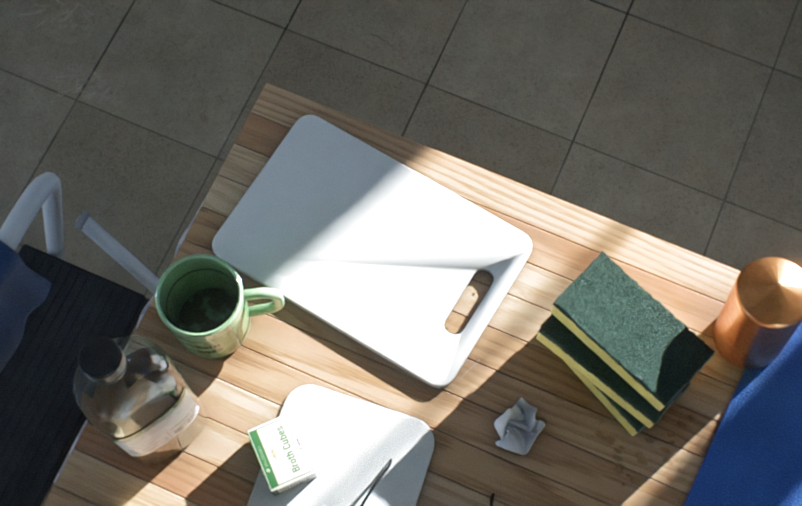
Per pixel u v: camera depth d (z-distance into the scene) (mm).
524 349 1193
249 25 2337
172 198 2216
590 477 1151
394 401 1175
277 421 1135
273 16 2344
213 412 1172
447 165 1259
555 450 1160
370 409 1170
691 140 2256
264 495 1142
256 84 2294
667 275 1219
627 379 1110
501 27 2336
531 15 2345
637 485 1149
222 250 1218
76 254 2179
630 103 2282
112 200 2214
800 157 2245
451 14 2346
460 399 1176
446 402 1175
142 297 1671
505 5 2353
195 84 2294
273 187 1241
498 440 1163
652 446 1161
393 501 1140
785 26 2338
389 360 1183
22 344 1648
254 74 2301
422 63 2310
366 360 1189
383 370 1186
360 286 1205
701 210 2209
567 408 1173
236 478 1150
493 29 2335
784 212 2208
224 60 2311
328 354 1191
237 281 1115
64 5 2351
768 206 2212
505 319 1203
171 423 1054
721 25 2338
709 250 2183
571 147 2251
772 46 2323
